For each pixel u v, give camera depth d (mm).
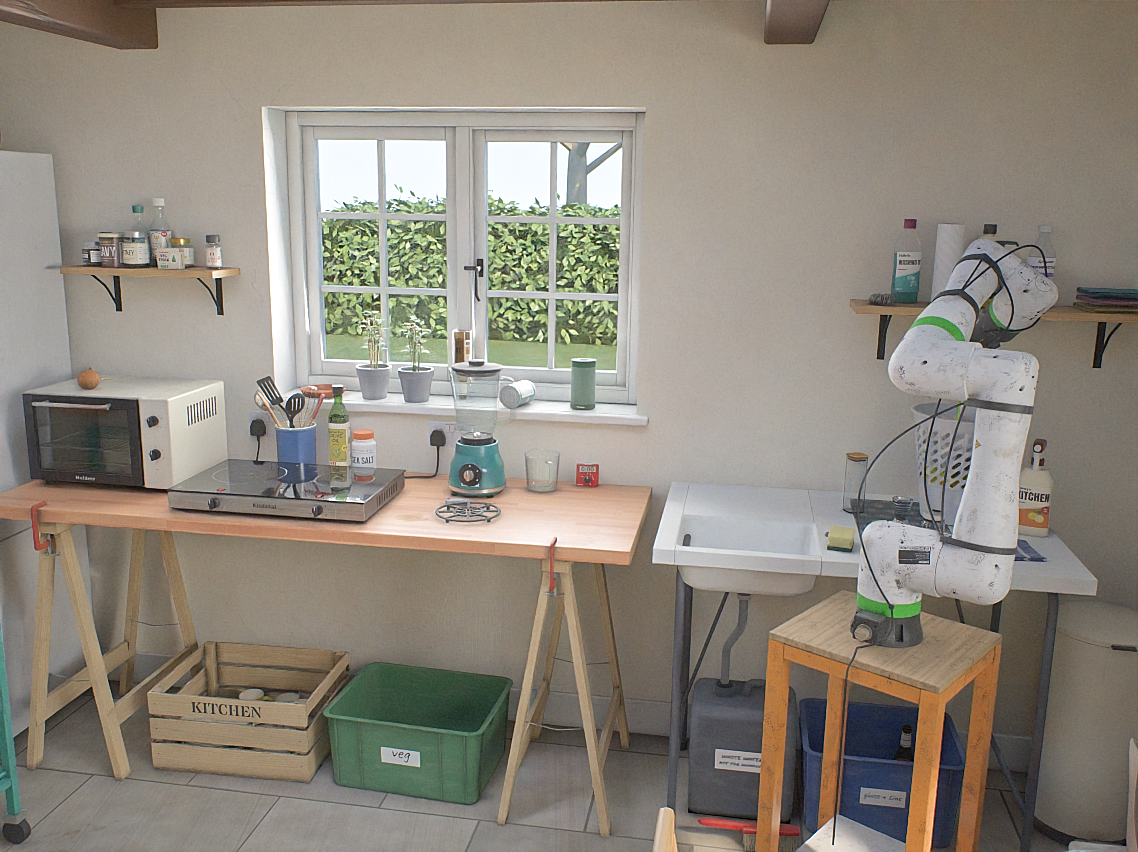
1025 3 2794
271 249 3331
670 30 2962
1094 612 2850
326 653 3422
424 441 3357
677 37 2963
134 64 3254
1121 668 2726
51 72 3306
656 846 1389
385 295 3476
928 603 3188
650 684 3403
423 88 3116
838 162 2961
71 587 2995
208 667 3462
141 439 3025
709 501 3007
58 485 3133
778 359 3108
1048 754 2884
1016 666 3183
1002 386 2055
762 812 2370
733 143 2998
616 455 3257
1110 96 2806
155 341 3444
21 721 3305
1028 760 3223
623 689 3423
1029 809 2621
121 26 3026
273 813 2960
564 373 3421
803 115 2950
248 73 3198
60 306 3387
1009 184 2896
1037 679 3180
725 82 2967
